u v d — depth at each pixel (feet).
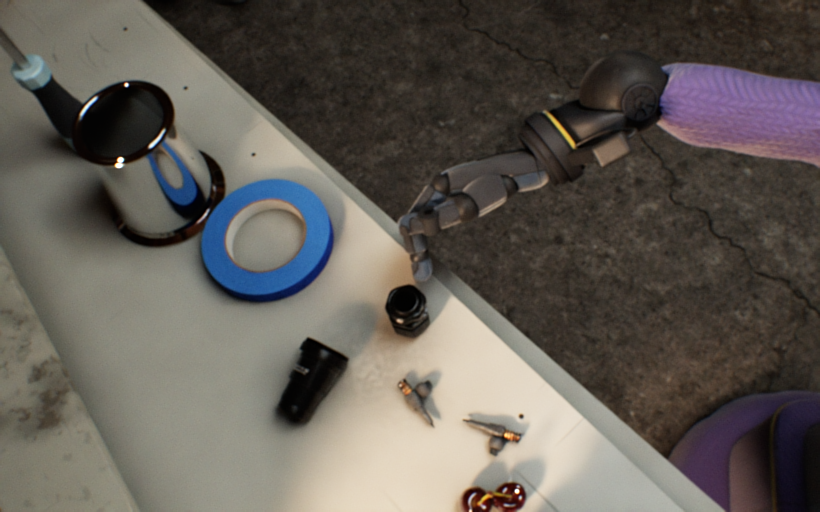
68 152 2.608
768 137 1.975
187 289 2.321
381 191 6.401
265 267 2.328
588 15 7.038
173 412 2.148
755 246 5.836
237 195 2.387
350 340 2.192
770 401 4.755
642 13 6.984
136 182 2.140
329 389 2.132
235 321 2.256
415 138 6.611
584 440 1.998
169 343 2.246
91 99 2.143
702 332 5.573
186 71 2.720
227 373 2.185
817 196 5.973
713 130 1.957
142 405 2.167
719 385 5.387
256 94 7.013
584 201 6.162
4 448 1.965
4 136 2.669
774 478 3.753
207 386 2.173
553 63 6.827
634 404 5.387
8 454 1.956
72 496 1.890
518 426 2.032
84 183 2.542
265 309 2.264
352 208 2.392
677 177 6.175
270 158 2.511
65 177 2.561
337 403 2.111
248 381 2.167
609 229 6.026
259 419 2.113
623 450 2.034
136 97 2.186
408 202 6.326
